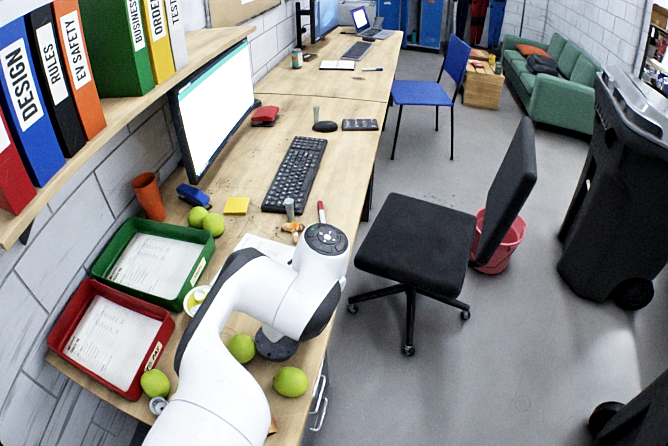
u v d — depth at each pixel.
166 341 0.781
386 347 1.568
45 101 0.457
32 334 0.662
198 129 1.023
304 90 1.847
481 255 1.119
